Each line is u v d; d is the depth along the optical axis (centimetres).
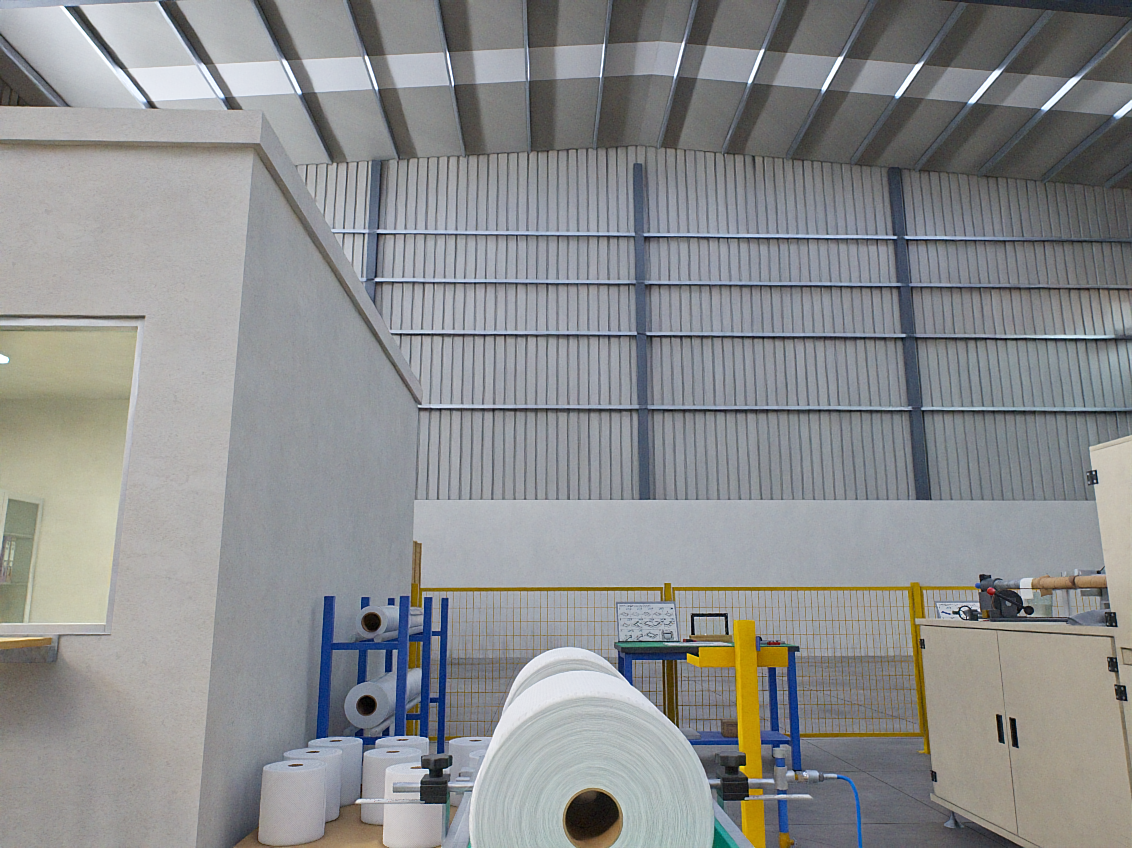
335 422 390.5
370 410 468.5
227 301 268.8
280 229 308.6
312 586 352.9
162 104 1642.3
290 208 320.6
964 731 386.2
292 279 323.4
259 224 286.0
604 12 1489.0
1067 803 310.0
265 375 292.7
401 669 347.7
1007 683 350.5
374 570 481.2
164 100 1630.5
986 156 1872.9
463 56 1575.3
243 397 271.5
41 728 240.5
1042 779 325.6
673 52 1607.5
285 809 254.9
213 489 256.2
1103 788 290.1
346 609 413.6
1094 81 1595.6
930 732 420.2
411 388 595.9
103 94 1597.1
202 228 273.6
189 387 262.5
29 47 1455.0
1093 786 295.4
